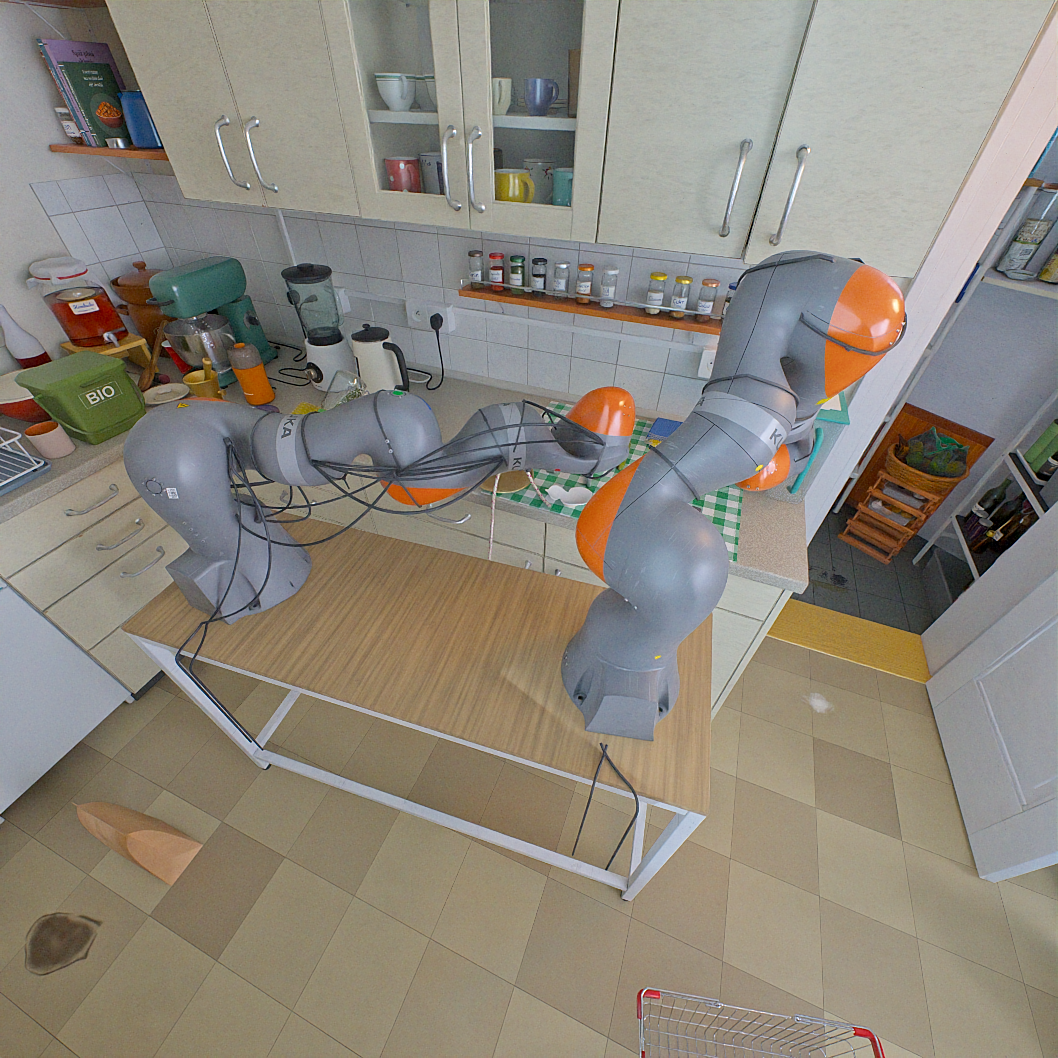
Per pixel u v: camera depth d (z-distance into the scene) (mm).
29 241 1518
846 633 2014
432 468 854
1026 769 1327
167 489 818
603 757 837
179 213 1745
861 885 1377
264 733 1538
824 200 815
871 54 694
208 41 1029
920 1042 1148
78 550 1379
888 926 1310
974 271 1770
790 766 1620
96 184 1629
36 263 1468
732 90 780
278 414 869
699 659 994
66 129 1471
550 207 992
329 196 1151
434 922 1299
